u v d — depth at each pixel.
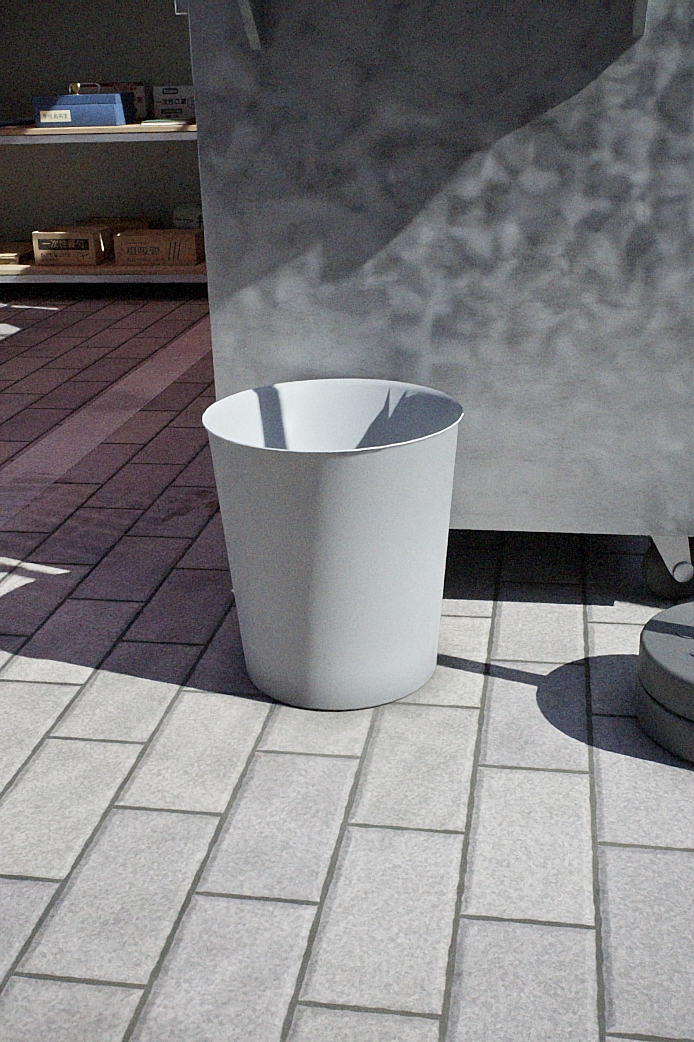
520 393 1.391
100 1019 0.883
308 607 1.234
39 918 0.990
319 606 1.231
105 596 1.590
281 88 1.313
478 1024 0.867
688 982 0.900
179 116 3.687
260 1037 0.862
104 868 1.049
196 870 1.043
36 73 3.866
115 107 3.420
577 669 1.362
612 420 1.384
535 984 0.903
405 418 1.385
